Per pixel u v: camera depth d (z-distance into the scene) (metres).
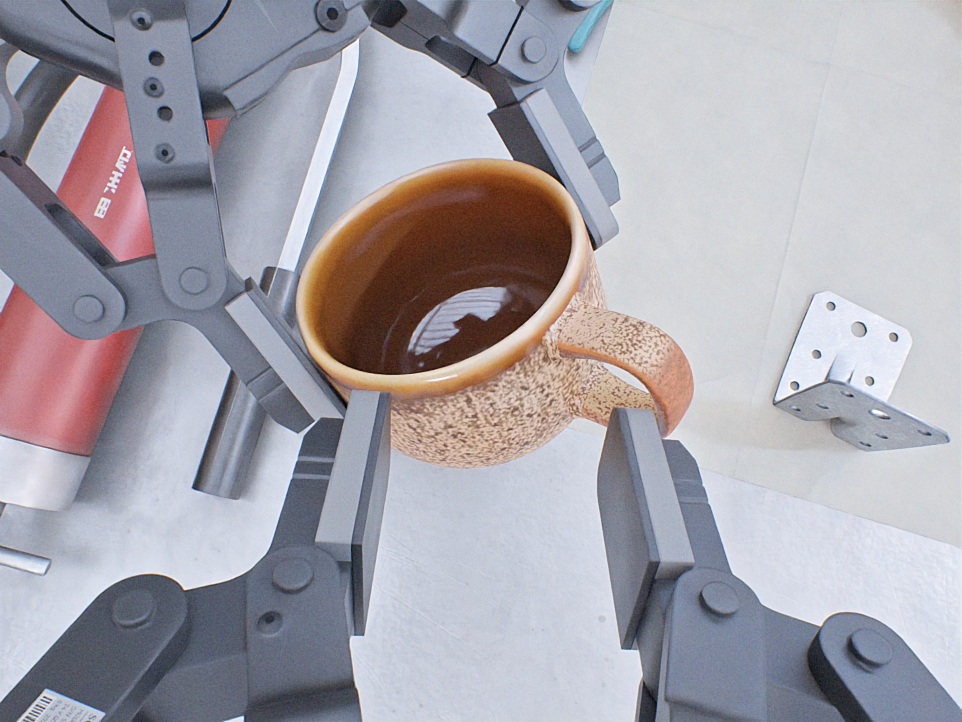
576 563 0.359
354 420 0.126
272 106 0.401
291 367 0.153
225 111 0.143
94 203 0.327
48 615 0.345
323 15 0.140
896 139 0.411
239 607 0.100
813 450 0.374
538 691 0.347
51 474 0.317
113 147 0.333
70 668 0.086
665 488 0.119
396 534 0.358
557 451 0.369
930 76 0.420
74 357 0.320
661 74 0.414
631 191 0.399
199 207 0.141
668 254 0.392
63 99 0.397
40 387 0.313
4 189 0.130
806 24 0.424
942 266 0.397
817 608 0.359
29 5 0.127
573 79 0.411
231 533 0.355
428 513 0.361
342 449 0.120
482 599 0.354
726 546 0.363
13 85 0.397
